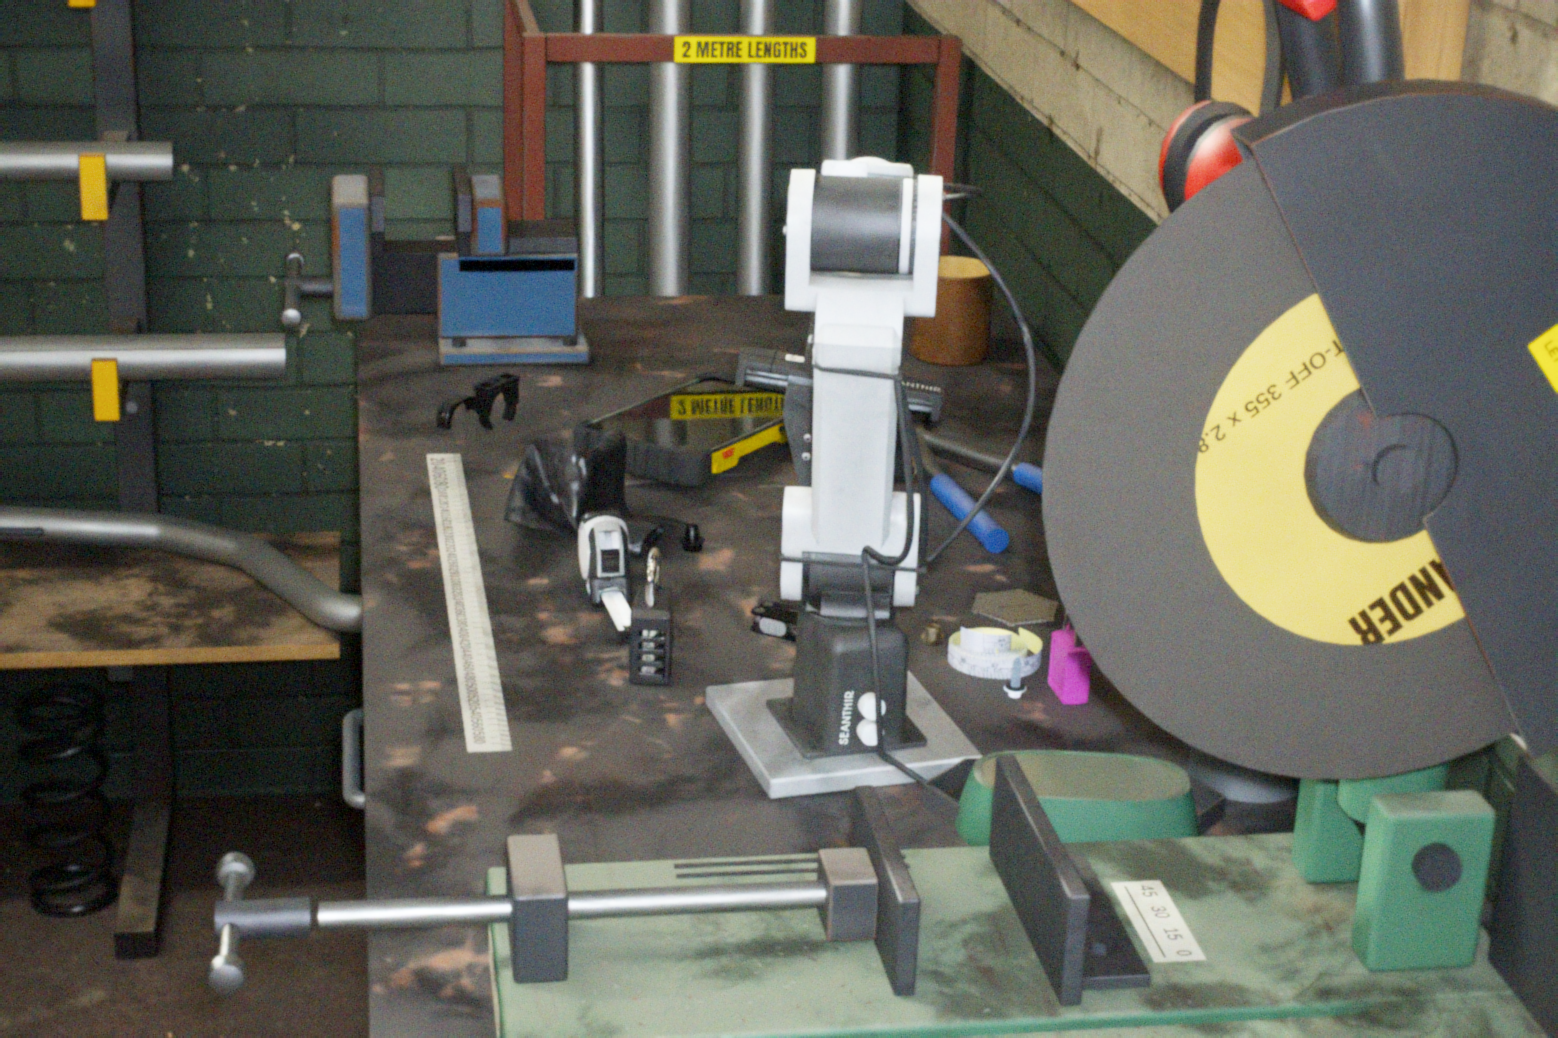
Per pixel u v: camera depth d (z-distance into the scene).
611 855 1.639
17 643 3.061
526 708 1.836
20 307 3.321
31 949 3.216
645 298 2.808
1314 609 1.312
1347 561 1.305
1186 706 1.322
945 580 2.087
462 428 2.390
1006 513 2.234
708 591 2.048
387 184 3.337
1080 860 1.534
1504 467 1.284
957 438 2.413
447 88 3.304
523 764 1.754
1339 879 1.532
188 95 3.257
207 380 3.394
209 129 3.277
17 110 3.232
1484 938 1.481
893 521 1.708
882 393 1.581
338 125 3.300
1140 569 1.289
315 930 3.283
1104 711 1.865
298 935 1.394
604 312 2.753
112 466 3.416
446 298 2.568
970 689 1.893
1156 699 1.318
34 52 3.209
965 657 1.915
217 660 3.077
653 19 3.166
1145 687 1.314
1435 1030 1.388
